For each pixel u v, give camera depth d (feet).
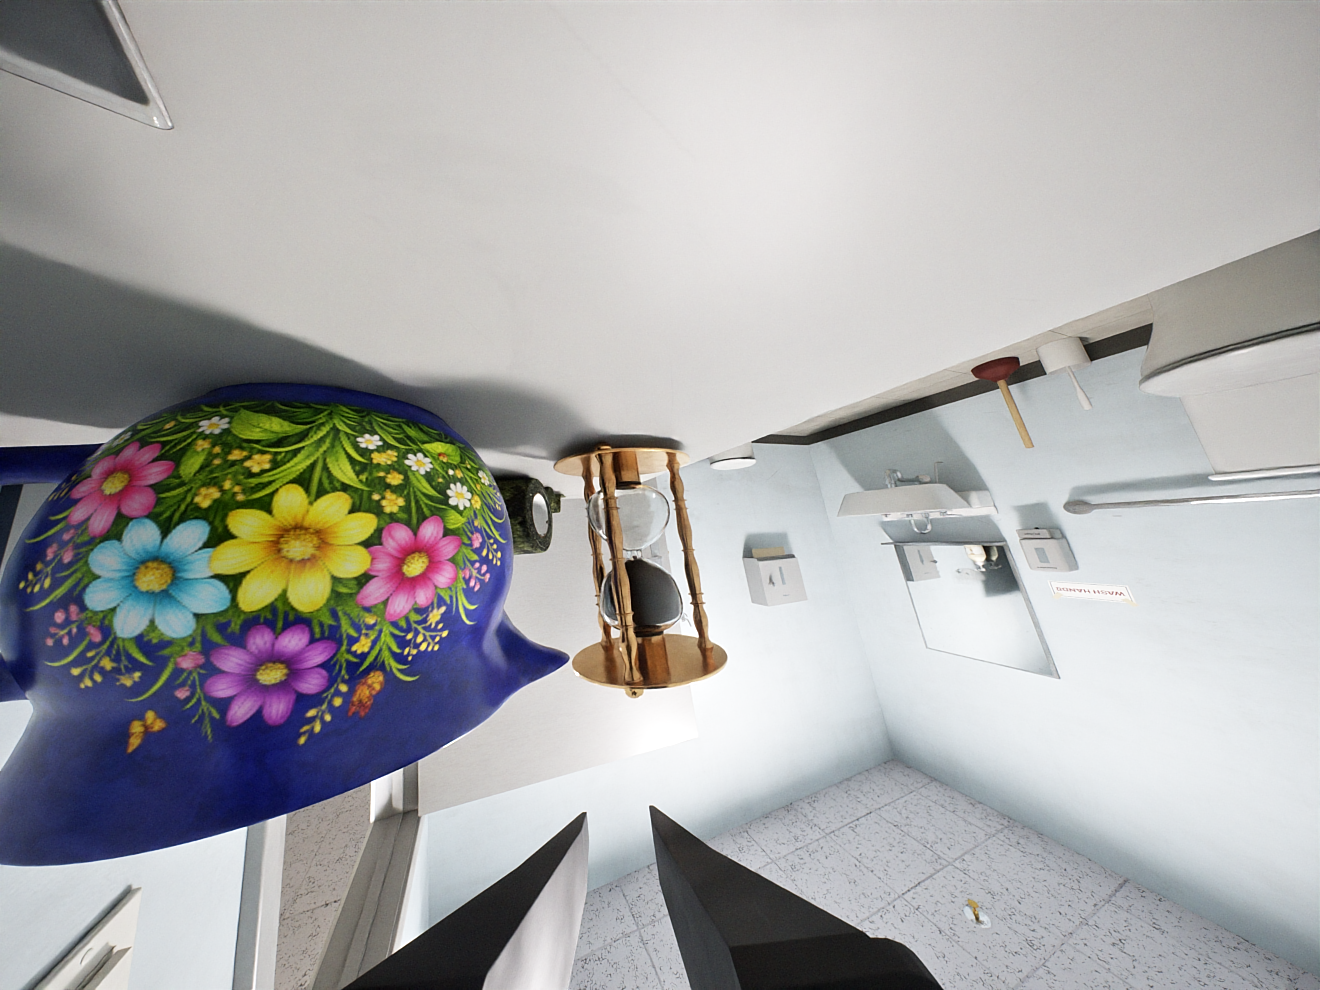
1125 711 4.293
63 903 0.595
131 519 0.198
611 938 4.019
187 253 0.165
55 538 0.197
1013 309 0.255
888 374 0.357
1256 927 3.603
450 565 0.274
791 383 0.365
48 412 0.322
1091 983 3.387
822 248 0.187
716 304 0.228
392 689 0.240
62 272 0.172
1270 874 3.529
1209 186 0.164
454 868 4.188
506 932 0.205
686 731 4.622
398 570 0.243
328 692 0.219
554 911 0.255
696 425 0.491
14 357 0.237
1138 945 3.655
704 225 0.168
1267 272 2.455
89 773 0.181
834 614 7.161
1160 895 4.102
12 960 0.530
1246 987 3.291
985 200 0.164
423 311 0.217
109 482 0.209
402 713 0.238
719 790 5.466
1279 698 3.459
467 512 0.303
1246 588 3.589
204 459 0.220
